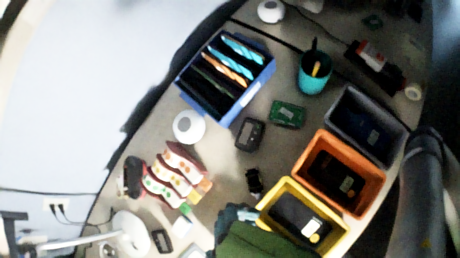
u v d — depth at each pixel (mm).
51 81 247
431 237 58
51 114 279
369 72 402
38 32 168
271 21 506
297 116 430
